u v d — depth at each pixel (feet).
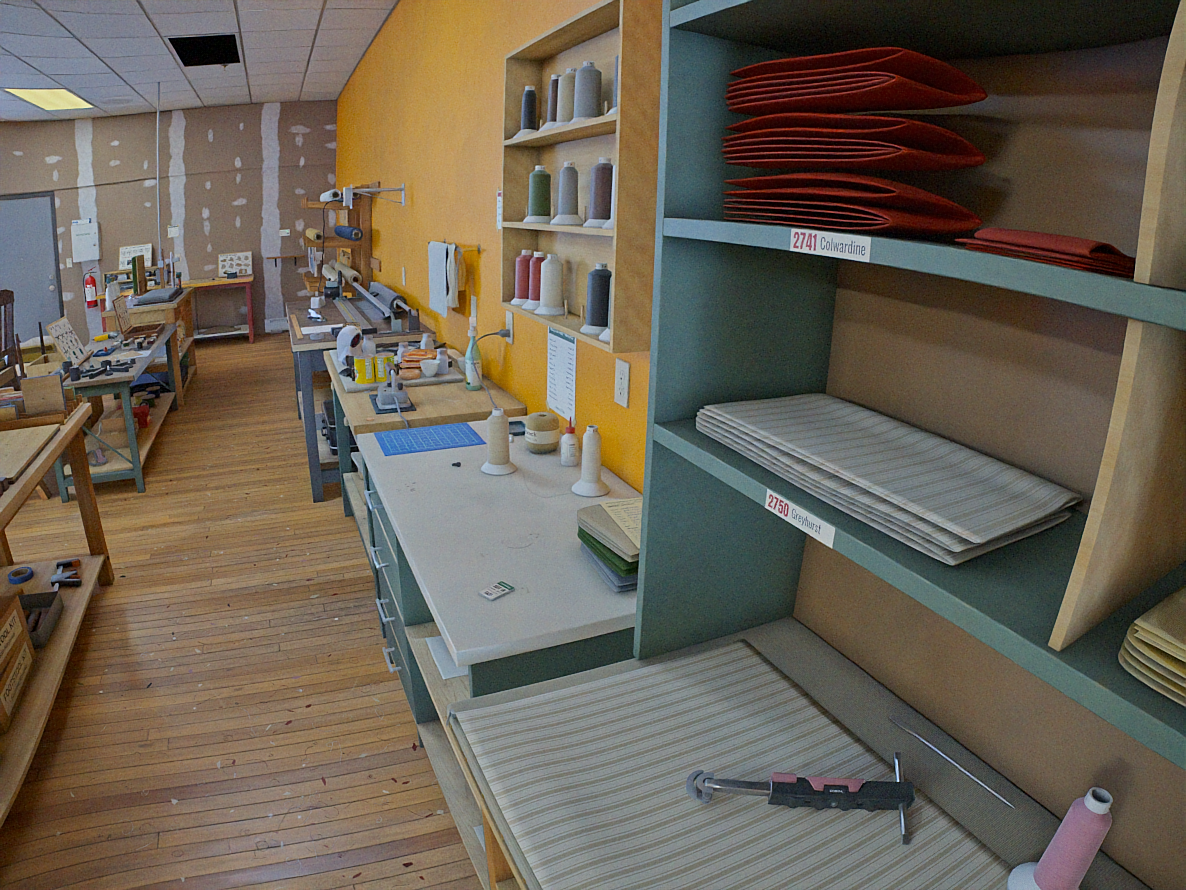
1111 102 1.927
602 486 5.704
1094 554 1.408
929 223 2.156
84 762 5.556
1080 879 1.899
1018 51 2.169
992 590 1.797
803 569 3.959
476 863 4.871
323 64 19.087
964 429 2.838
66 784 5.254
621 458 6.020
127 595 8.595
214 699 6.845
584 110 5.190
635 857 2.392
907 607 3.238
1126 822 2.107
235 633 8.092
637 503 4.788
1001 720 2.706
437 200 11.026
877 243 1.889
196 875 4.628
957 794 2.609
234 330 25.936
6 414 6.971
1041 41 1.988
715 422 2.991
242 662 7.551
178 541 10.277
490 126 8.237
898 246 1.819
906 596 3.241
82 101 18.774
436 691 5.228
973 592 1.792
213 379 20.500
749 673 3.539
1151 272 1.184
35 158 21.232
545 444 6.529
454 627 3.830
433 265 10.344
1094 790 1.900
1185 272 1.276
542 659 3.909
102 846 4.704
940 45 2.336
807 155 2.454
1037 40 1.987
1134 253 1.975
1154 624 1.382
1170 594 1.548
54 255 22.795
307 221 27.330
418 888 4.898
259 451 14.418
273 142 25.534
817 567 3.844
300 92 23.633
